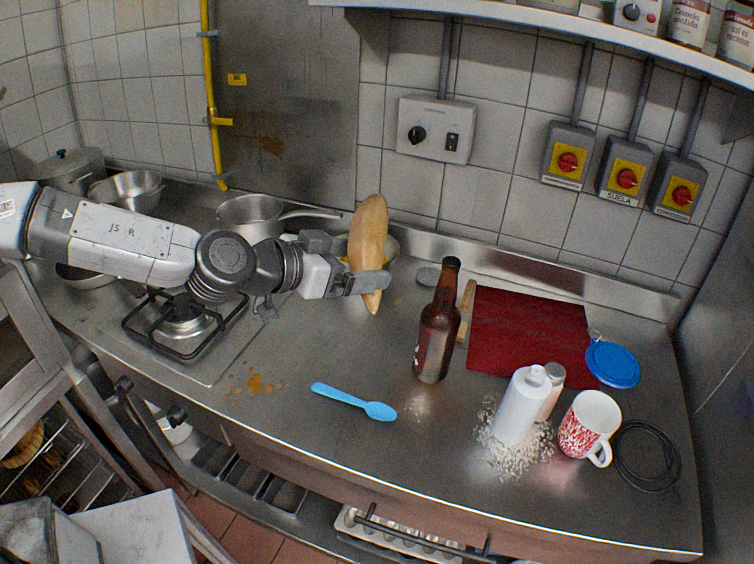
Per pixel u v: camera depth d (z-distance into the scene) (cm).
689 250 75.2
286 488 119.1
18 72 93.9
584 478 54.4
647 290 82.3
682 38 45.4
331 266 50.8
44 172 99.5
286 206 108.1
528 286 94.5
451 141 76.5
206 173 115.2
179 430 124.7
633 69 61.4
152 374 67.4
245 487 117.9
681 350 76.5
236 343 74.8
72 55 108.0
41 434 82.2
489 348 77.4
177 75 99.0
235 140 103.6
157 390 68.7
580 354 76.4
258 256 46.1
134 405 93.2
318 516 112.3
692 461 54.4
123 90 108.8
